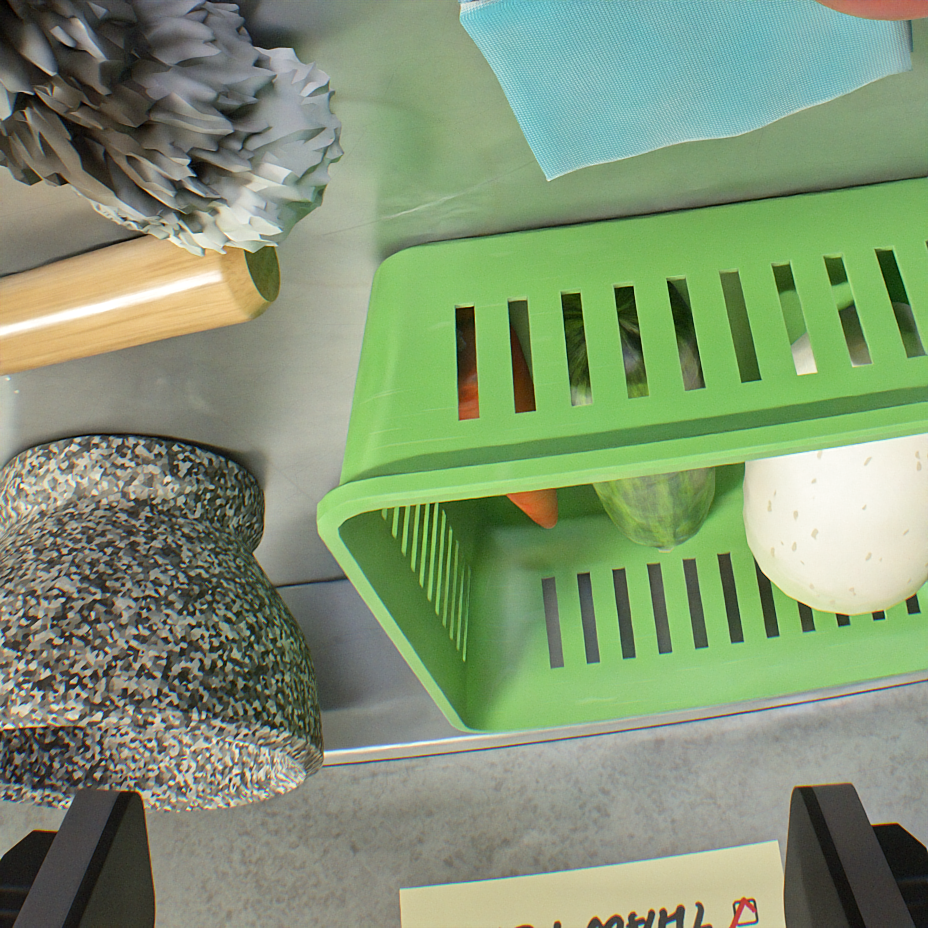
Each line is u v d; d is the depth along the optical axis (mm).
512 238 378
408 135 344
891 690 545
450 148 351
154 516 437
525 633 521
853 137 370
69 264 350
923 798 515
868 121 365
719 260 368
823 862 133
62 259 367
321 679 548
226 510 462
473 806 527
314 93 307
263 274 352
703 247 372
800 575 434
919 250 366
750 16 297
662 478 416
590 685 510
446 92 333
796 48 307
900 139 374
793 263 366
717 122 322
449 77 329
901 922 122
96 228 358
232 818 528
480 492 319
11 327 345
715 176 376
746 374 465
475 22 285
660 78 305
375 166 352
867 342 345
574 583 532
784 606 524
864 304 354
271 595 445
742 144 366
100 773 468
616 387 340
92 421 442
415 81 329
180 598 405
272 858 517
